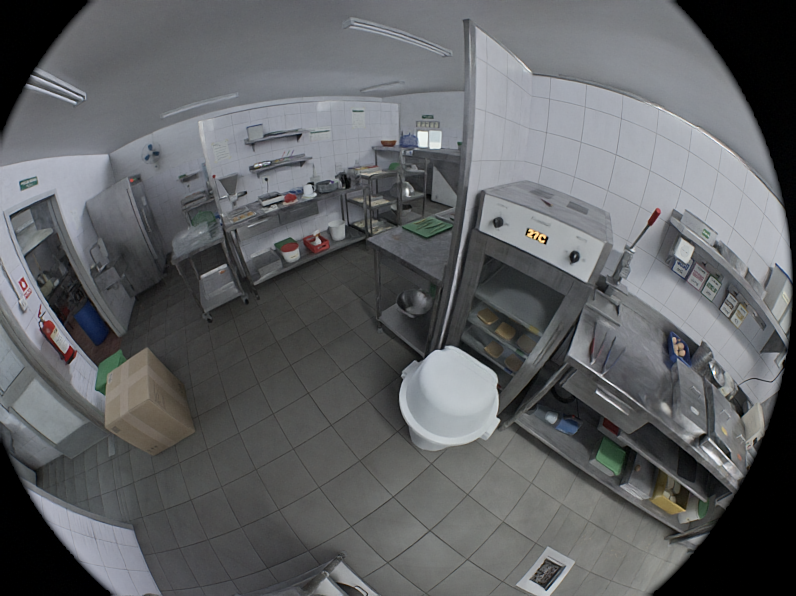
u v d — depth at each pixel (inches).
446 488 37.57
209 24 18.66
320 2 24.42
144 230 79.13
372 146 114.48
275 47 45.29
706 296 13.46
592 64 28.83
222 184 69.62
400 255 49.05
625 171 23.94
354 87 135.17
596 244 19.69
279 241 105.17
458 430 30.36
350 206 127.32
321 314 83.22
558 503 27.64
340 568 19.69
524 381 36.73
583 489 27.81
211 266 114.25
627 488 17.96
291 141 87.19
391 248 51.54
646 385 18.00
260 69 62.59
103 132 35.15
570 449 32.48
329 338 74.30
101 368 35.27
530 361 34.26
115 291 69.31
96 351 55.97
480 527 28.53
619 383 20.09
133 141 77.04
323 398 57.31
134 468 26.88
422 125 178.44
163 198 116.58
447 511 33.05
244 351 68.80
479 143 27.61
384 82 122.47
